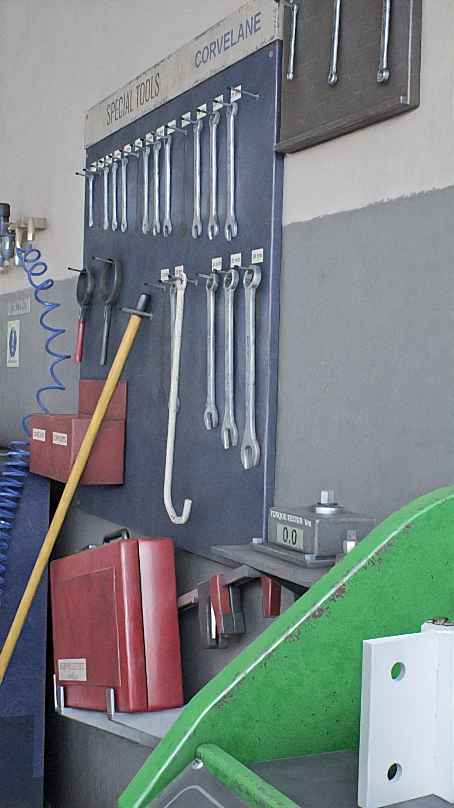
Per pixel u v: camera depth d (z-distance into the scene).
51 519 3.214
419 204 1.576
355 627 0.591
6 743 2.917
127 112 2.611
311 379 1.849
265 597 1.831
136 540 2.179
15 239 3.363
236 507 2.050
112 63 2.796
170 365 2.352
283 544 1.546
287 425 1.922
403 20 1.579
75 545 3.003
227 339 2.062
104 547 2.246
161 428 2.392
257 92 1.999
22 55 3.614
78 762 2.952
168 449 2.239
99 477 2.565
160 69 2.423
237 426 2.050
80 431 2.542
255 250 1.995
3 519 2.897
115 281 2.612
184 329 2.286
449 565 0.616
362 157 1.715
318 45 1.801
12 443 2.865
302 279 1.883
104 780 2.760
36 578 2.531
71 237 3.084
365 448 1.694
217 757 0.533
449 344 1.507
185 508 2.150
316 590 0.593
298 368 1.890
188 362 2.264
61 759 3.092
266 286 1.955
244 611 2.062
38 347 3.370
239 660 0.576
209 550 2.155
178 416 2.307
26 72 3.563
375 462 1.668
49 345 3.262
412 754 0.510
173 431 2.237
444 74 1.526
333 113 1.754
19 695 2.929
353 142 1.740
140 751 2.537
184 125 2.304
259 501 1.965
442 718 0.513
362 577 0.592
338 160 1.781
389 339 1.640
